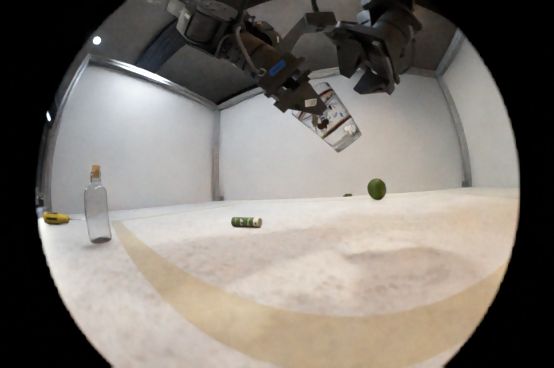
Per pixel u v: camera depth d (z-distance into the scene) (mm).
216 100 1637
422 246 76
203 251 121
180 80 1071
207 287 66
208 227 219
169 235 162
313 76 763
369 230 148
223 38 114
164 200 708
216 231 196
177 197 797
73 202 184
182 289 60
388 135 633
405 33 61
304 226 205
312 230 181
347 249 110
